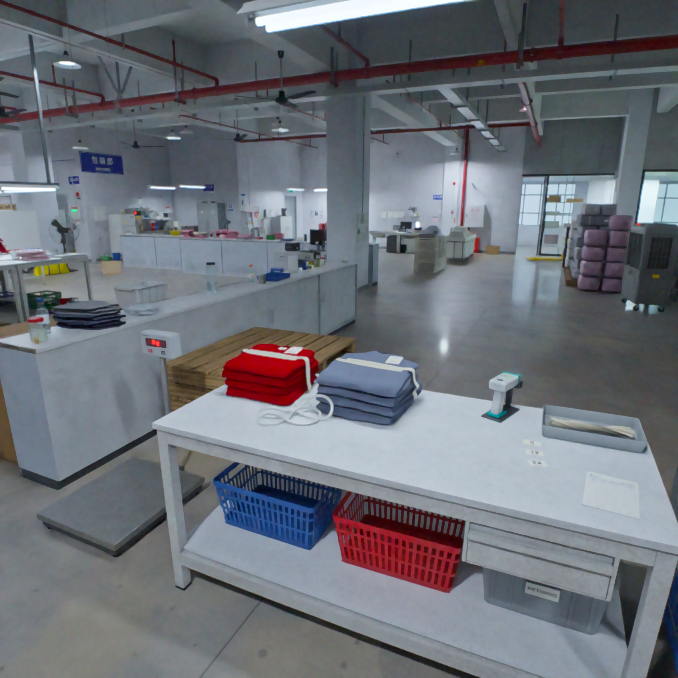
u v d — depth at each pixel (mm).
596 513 1330
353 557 2000
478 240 17682
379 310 7876
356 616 1733
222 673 1722
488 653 1562
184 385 3313
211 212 16475
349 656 1793
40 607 1997
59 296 8050
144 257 13305
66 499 2590
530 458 1629
